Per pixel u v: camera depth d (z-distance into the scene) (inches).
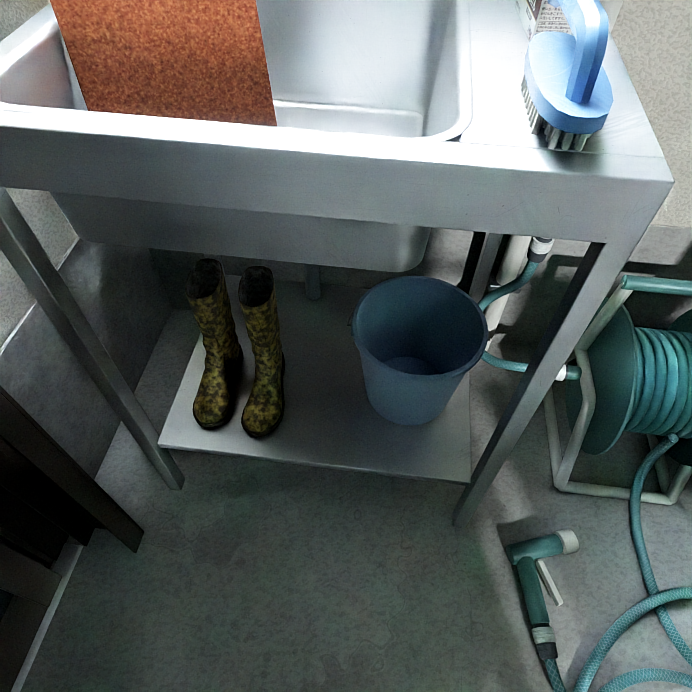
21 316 30.23
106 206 19.26
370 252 19.48
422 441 34.09
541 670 32.48
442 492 39.49
